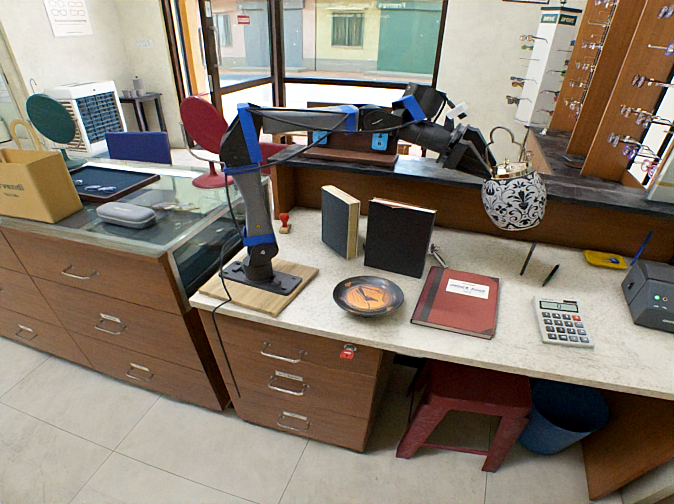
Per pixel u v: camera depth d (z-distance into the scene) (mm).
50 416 1302
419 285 946
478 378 1042
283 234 1148
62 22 2901
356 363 876
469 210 1151
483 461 1222
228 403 1322
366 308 809
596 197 916
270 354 889
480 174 729
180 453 1219
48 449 1187
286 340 892
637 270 874
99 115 3290
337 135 1094
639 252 1011
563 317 820
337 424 1113
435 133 721
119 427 1288
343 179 1204
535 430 1171
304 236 1141
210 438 1278
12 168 826
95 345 1261
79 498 1054
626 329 810
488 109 3120
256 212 774
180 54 3717
